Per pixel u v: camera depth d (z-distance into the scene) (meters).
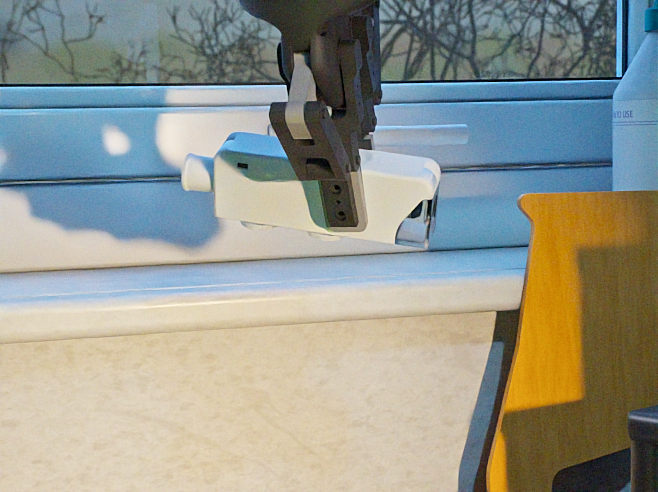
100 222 1.013
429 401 0.940
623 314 0.931
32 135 1.002
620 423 0.930
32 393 0.859
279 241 1.056
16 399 0.856
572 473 0.977
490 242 1.109
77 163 1.013
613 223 0.928
